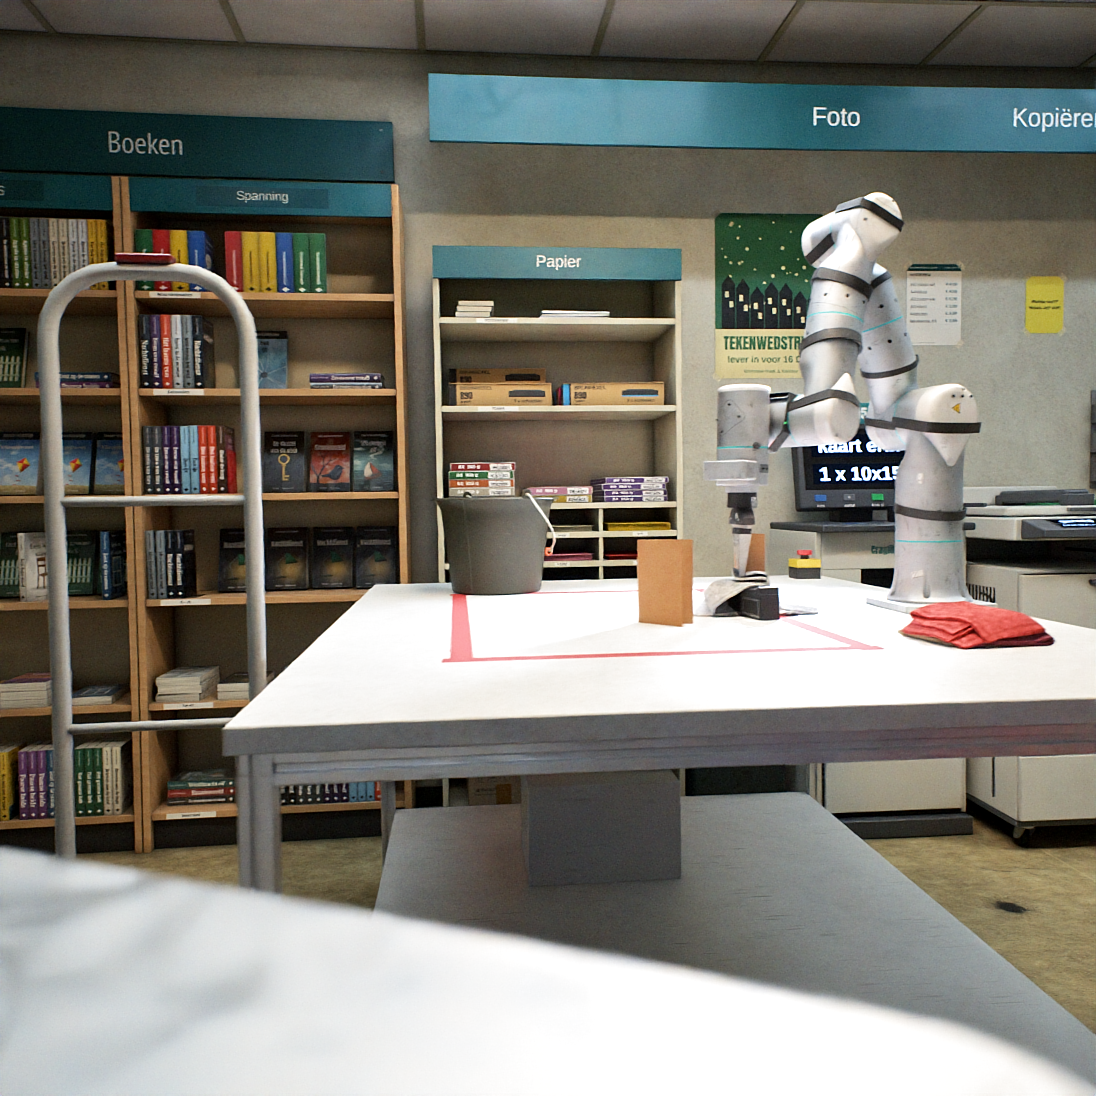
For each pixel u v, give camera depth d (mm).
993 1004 1613
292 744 962
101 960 244
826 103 3051
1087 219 3579
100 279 1728
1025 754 1049
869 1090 186
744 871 2184
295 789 3064
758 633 1566
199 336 2976
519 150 3351
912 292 3519
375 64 3289
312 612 3327
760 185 3445
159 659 3111
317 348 3293
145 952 247
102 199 2912
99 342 3218
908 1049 199
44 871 304
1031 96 3120
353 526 3330
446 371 3344
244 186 2953
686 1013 213
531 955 241
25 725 3244
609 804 2121
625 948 1818
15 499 2928
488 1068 194
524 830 2247
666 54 3344
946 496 1835
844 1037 204
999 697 1047
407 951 244
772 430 1819
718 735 1005
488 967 235
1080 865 2804
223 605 3295
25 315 3191
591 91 2972
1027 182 3549
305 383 3293
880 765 3037
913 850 2925
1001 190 3540
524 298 3362
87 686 3170
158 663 3100
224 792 3101
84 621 3250
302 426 3298
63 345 3207
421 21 3087
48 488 1725
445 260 2974
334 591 3162
